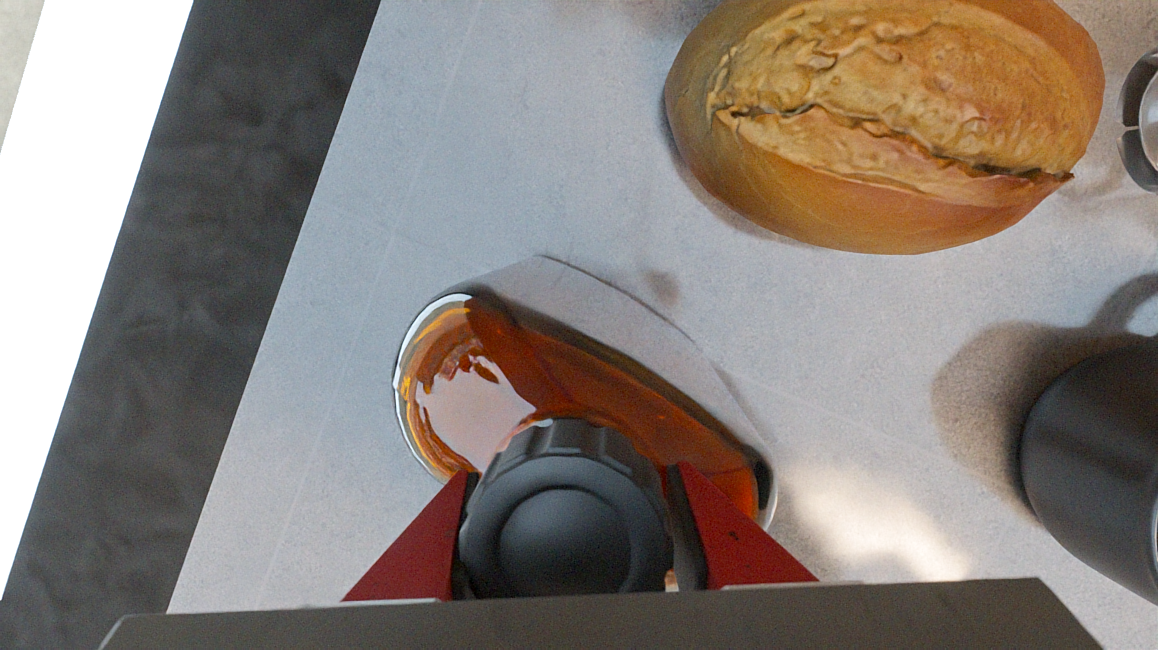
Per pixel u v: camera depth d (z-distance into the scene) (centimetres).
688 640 7.5
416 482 33.4
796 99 23.6
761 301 31.5
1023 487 31.8
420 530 12.1
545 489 11.0
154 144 109.8
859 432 32.0
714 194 28.3
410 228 32.0
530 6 30.5
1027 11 22.8
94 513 118.0
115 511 117.7
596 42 30.6
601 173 31.2
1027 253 30.6
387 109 31.4
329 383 33.1
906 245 25.7
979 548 32.3
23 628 121.3
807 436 32.1
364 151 31.7
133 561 118.6
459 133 31.4
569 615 7.8
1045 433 29.2
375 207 32.0
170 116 109.2
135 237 111.8
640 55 30.5
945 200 23.6
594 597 8.1
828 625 7.6
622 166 31.1
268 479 33.9
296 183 109.3
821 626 7.6
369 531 33.9
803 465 32.3
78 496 117.8
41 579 120.0
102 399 115.4
